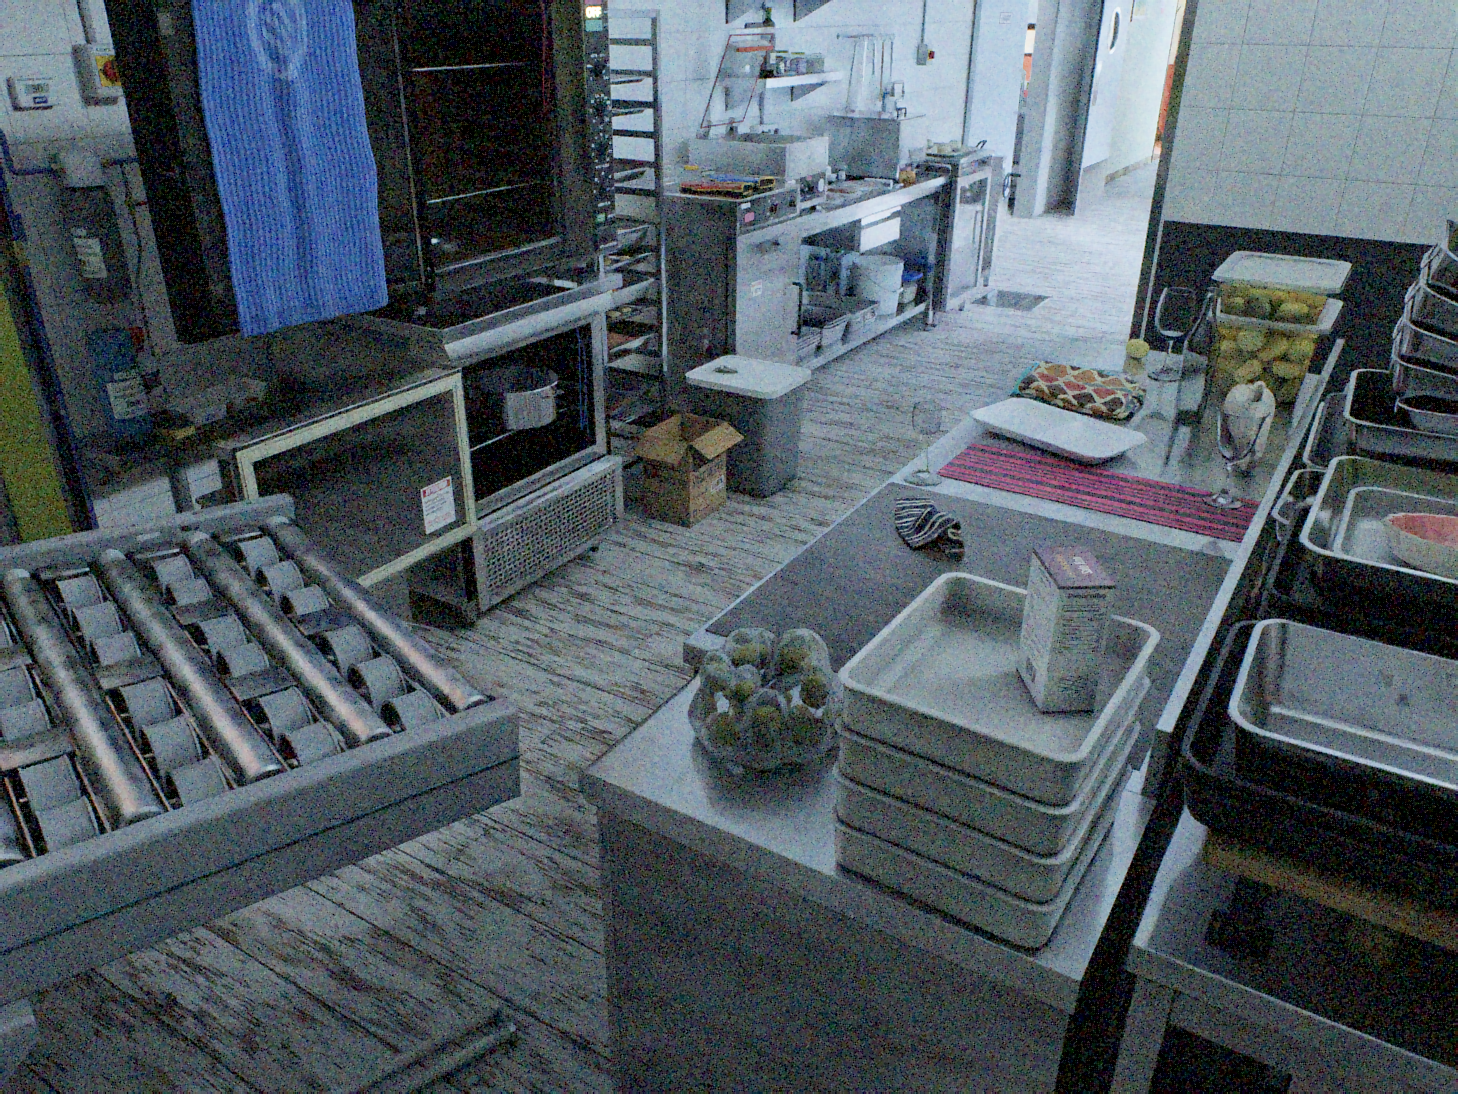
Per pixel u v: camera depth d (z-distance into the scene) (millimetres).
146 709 1696
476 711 1705
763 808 1335
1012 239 8961
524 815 2616
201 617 1962
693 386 4225
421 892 2389
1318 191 3716
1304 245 3796
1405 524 1424
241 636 1914
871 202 5343
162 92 2244
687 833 1337
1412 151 3539
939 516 1986
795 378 4188
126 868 1400
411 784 1639
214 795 1523
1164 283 4082
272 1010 2109
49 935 1366
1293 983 1103
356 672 1849
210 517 2270
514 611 3488
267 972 2192
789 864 1263
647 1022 1536
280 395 3406
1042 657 1168
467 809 1725
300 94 2441
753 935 1346
